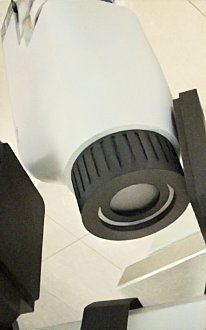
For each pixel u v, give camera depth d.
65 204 2.087
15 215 0.146
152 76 0.157
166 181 0.135
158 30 1.429
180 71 1.498
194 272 0.454
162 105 0.150
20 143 0.173
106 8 0.176
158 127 0.142
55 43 0.157
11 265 0.135
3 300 0.130
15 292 0.137
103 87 0.143
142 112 0.142
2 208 0.139
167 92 0.156
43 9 0.171
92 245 2.226
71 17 0.162
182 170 0.140
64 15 0.163
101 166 0.131
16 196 0.150
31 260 0.149
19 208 0.150
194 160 0.130
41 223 0.164
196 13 1.362
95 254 2.267
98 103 0.140
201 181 0.125
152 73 0.158
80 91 0.142
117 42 0.162
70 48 0.152
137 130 0.139
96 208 0.133
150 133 0.140
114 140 0.136
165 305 0.092
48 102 0.154
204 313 0.087
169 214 0.145
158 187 0.139
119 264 2.261
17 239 0.143
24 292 0.140
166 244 0.498
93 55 0.151
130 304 0.098
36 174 0.162
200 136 0.136
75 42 0.153
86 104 0.140
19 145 0.173
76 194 0.137
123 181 0.130
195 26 1.388
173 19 1.393
